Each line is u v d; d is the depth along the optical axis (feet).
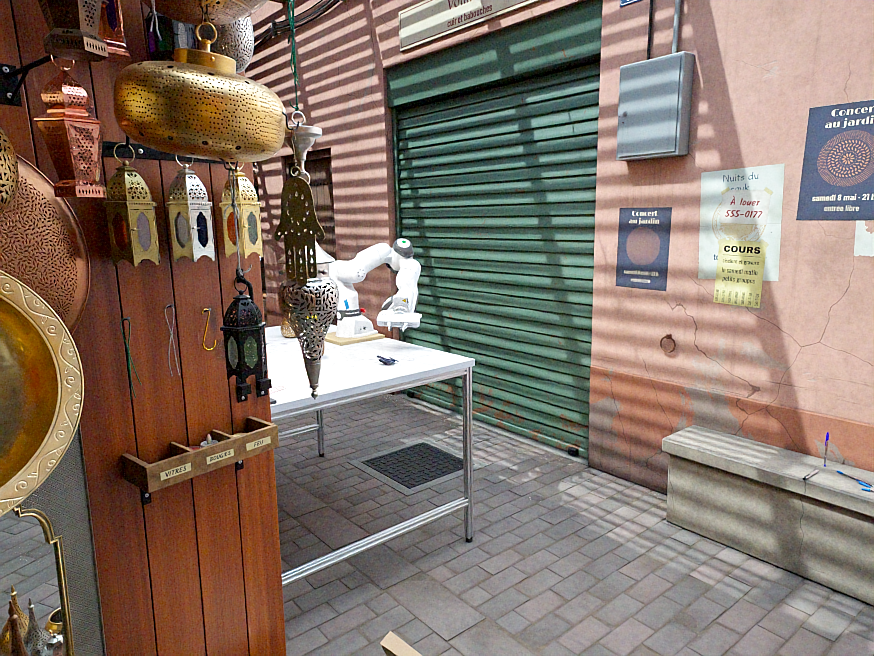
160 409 4.335
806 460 8.695
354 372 8.254
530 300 13.091
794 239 8.700
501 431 14.006
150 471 3.958
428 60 14.268
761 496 8.642
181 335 4.393
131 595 4.329
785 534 8.468
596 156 11.326
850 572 7.928
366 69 16.027
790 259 8.772
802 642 7.179
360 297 17.737
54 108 2.957
